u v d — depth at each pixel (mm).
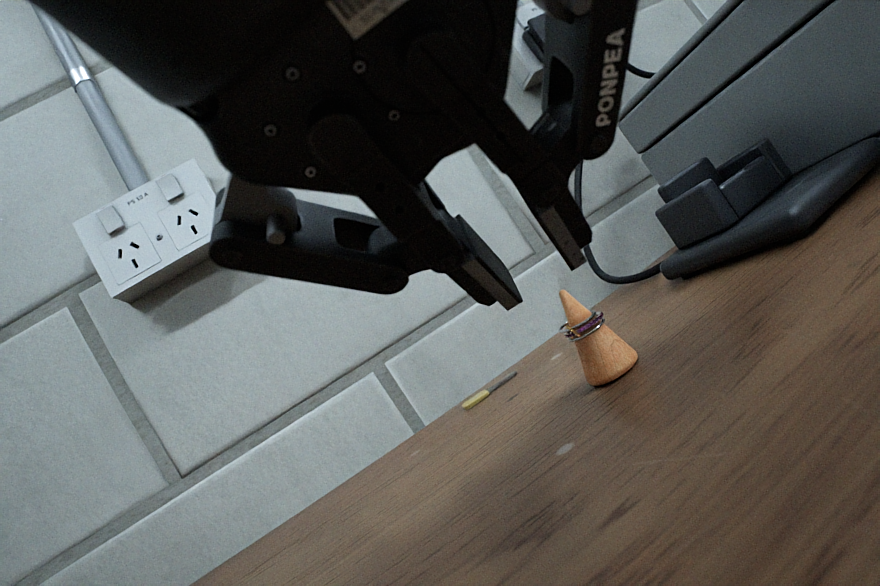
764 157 281
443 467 247
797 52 262
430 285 442
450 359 433
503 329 447
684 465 112
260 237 123
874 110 243
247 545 373
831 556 64
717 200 263
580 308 216
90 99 404
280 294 417
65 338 378
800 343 129
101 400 374
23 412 360
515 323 450
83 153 408
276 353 407
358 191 113
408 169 119
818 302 145
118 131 409
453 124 113
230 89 92
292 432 397
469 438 272
